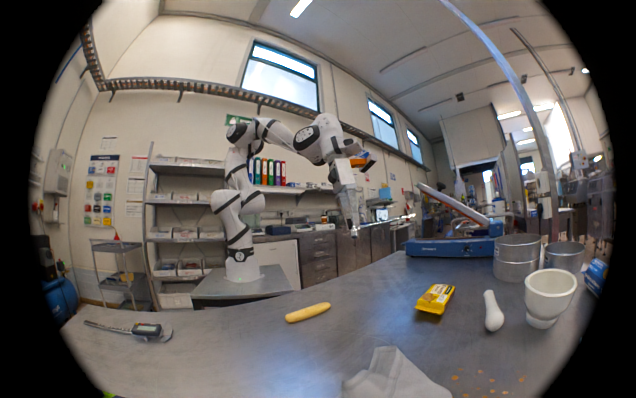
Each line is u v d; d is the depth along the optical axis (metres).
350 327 0.238
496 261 0.252
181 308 1.009
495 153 4.135
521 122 4.009
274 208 2.178
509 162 0.815
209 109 1.698
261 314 0.285
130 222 0.995
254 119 0.668
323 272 1.829
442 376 0.083
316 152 0.579
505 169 0.676
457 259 0.463
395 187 4.385
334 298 0.363
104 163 0.744
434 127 6.733
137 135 1.067
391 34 2.434
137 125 1.052
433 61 2.967
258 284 0.573
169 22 0.951
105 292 0.538
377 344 0.181
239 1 1.380
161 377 0.053
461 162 5.416
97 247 0.438
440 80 3.638
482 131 4.482
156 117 1.225
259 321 0.257
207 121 1.684
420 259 0.572
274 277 0.663
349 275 0.521
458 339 0.131
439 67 3.119
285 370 0.138
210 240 1.305
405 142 5.496
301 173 2.517
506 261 0.213
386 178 4.116
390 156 4.462
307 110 2.428
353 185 0.455
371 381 0.086
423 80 3.835
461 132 5.275
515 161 0.658
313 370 0.141
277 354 0.170
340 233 2.067
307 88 2.928
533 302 0.067
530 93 2.049
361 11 1.923
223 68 1.799
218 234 1.377
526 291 0.091
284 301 0.353
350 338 0.207
